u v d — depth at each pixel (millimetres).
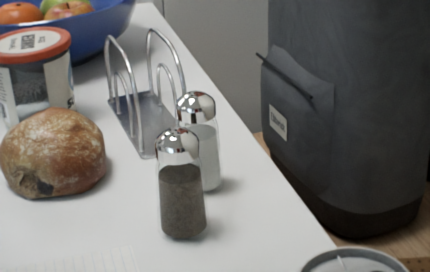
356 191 923
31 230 551
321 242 518
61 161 576
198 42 1279
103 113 745
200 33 1272
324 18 870
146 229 546
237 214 558
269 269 493
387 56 840
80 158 584
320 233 528
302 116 928
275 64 1007
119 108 730
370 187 916
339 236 992
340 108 886
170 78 682
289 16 969
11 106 677
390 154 906
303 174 967
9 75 659
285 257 504
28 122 593
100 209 575
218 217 556
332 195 951
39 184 582
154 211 569
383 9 817
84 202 586
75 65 870
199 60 1295
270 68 1012
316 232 530
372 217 937
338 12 839
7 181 599
